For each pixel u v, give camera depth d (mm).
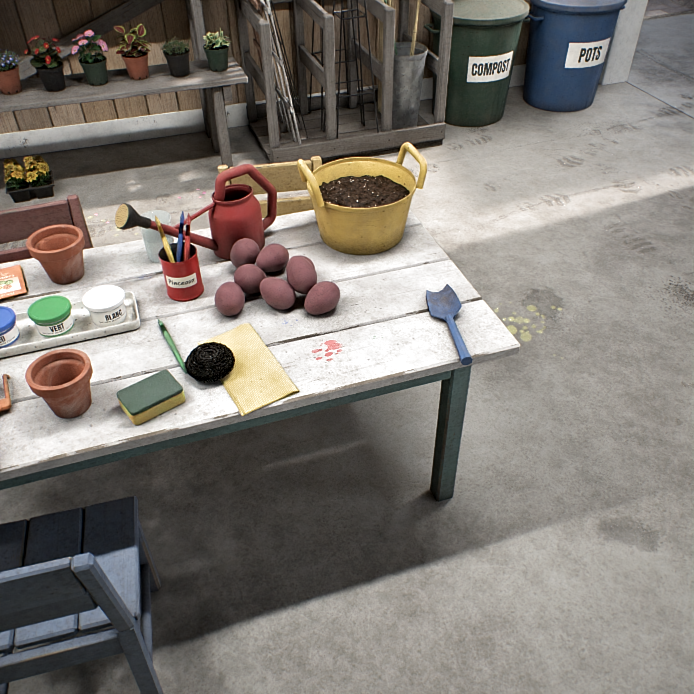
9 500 1649
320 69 2865
